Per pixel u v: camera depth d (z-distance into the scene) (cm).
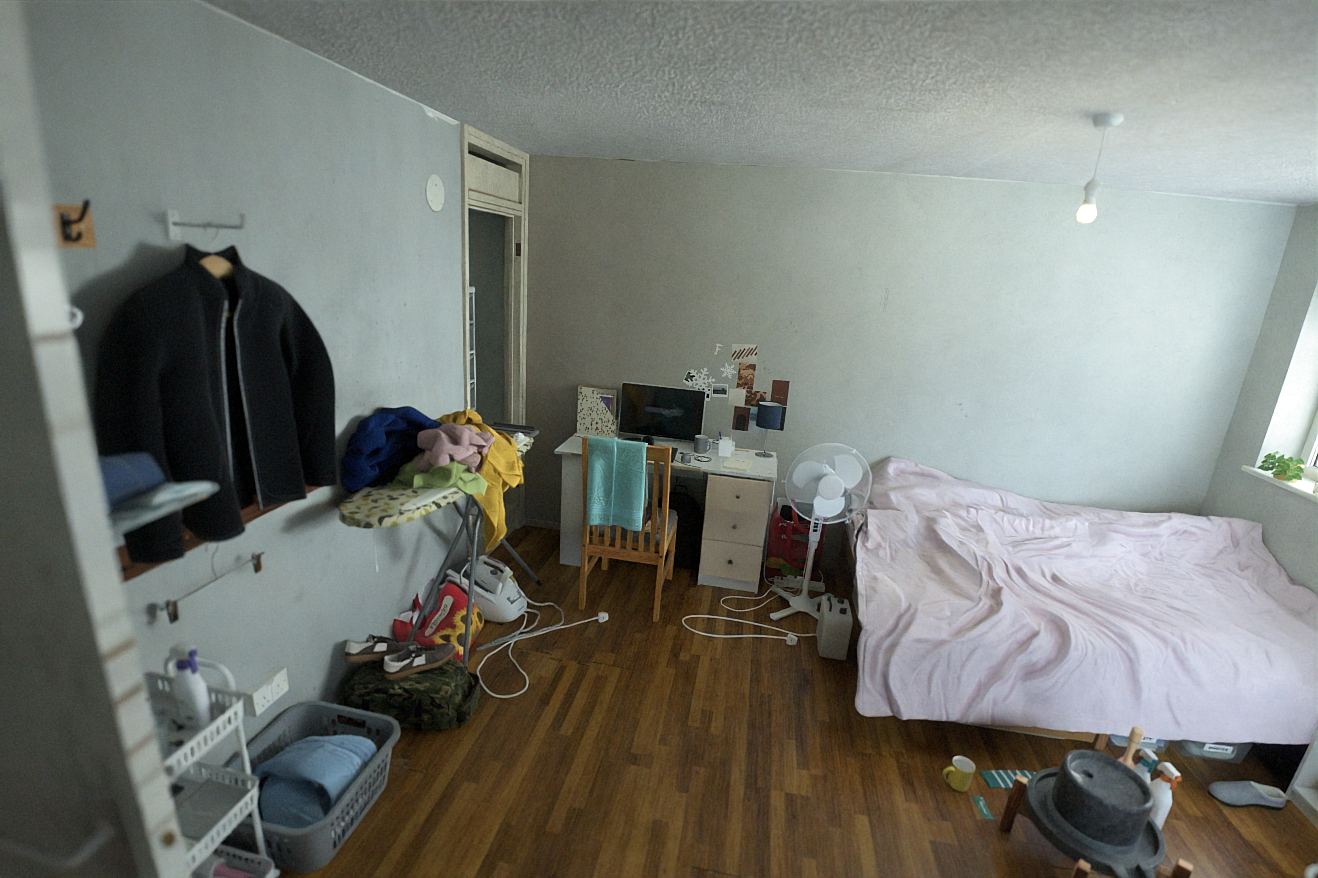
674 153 319.4
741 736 242.4
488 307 379.3
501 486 259.4
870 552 289.9
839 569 382.2
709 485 332.7
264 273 179.3
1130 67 146.8
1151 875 167.3
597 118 252.7
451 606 289.9
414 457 238.9
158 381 135.7
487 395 395.5
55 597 66.6
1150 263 312.6
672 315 364.7
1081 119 194.8
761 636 310.5
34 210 56.2
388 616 268.5
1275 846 202.4
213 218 159.8
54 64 117.8
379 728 208.2
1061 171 279.0
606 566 366.4
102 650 67.8
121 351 129.3
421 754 221.3
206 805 150.6
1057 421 342.2
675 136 277.2
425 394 278.0
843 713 259.3
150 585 154.2
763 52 161.9
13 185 54.1
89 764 73.8
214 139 156.8
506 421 393.3
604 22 149.2
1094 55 142.0
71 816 77.7
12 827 81.0
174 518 140.3
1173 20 119.4
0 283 56.3
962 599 247.6
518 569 360.0
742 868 187.1
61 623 67.6
